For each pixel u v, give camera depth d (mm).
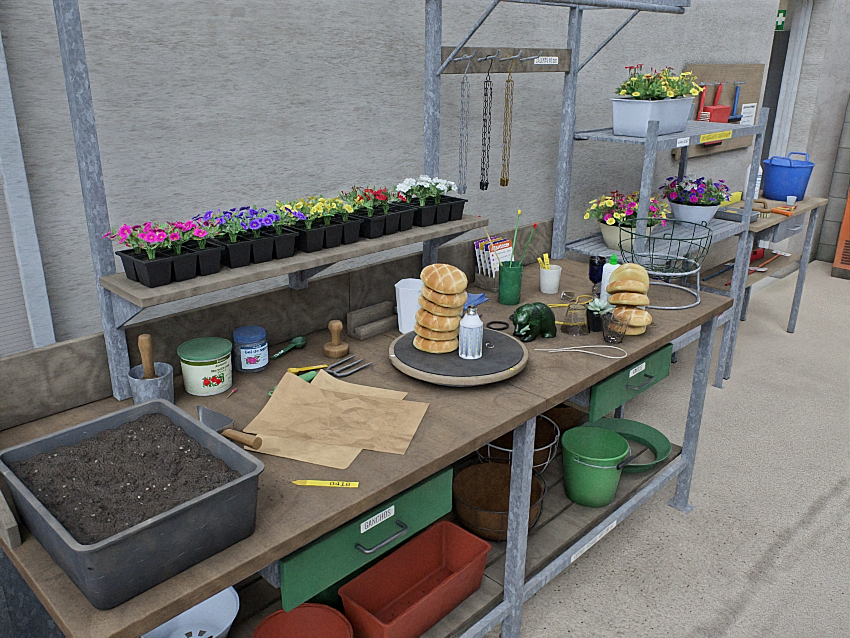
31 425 1591
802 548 2570
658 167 3748
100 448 1314
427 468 1470
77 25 1436
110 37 1673
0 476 1401
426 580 2037
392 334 2128
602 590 2356
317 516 1295
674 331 2191
